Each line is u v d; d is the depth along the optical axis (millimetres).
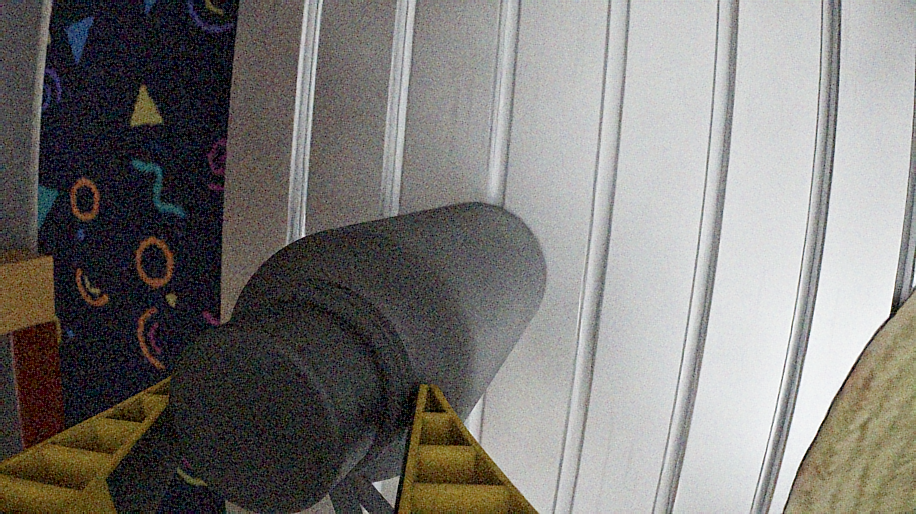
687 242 312
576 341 331
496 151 341
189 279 1265
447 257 190
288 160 357
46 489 102
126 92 1258
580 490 339
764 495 326
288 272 164
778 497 313
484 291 200
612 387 328
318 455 128
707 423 319
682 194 310
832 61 292
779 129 295
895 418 279
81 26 1274
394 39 335
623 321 324
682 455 324
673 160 309
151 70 1237
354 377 137
